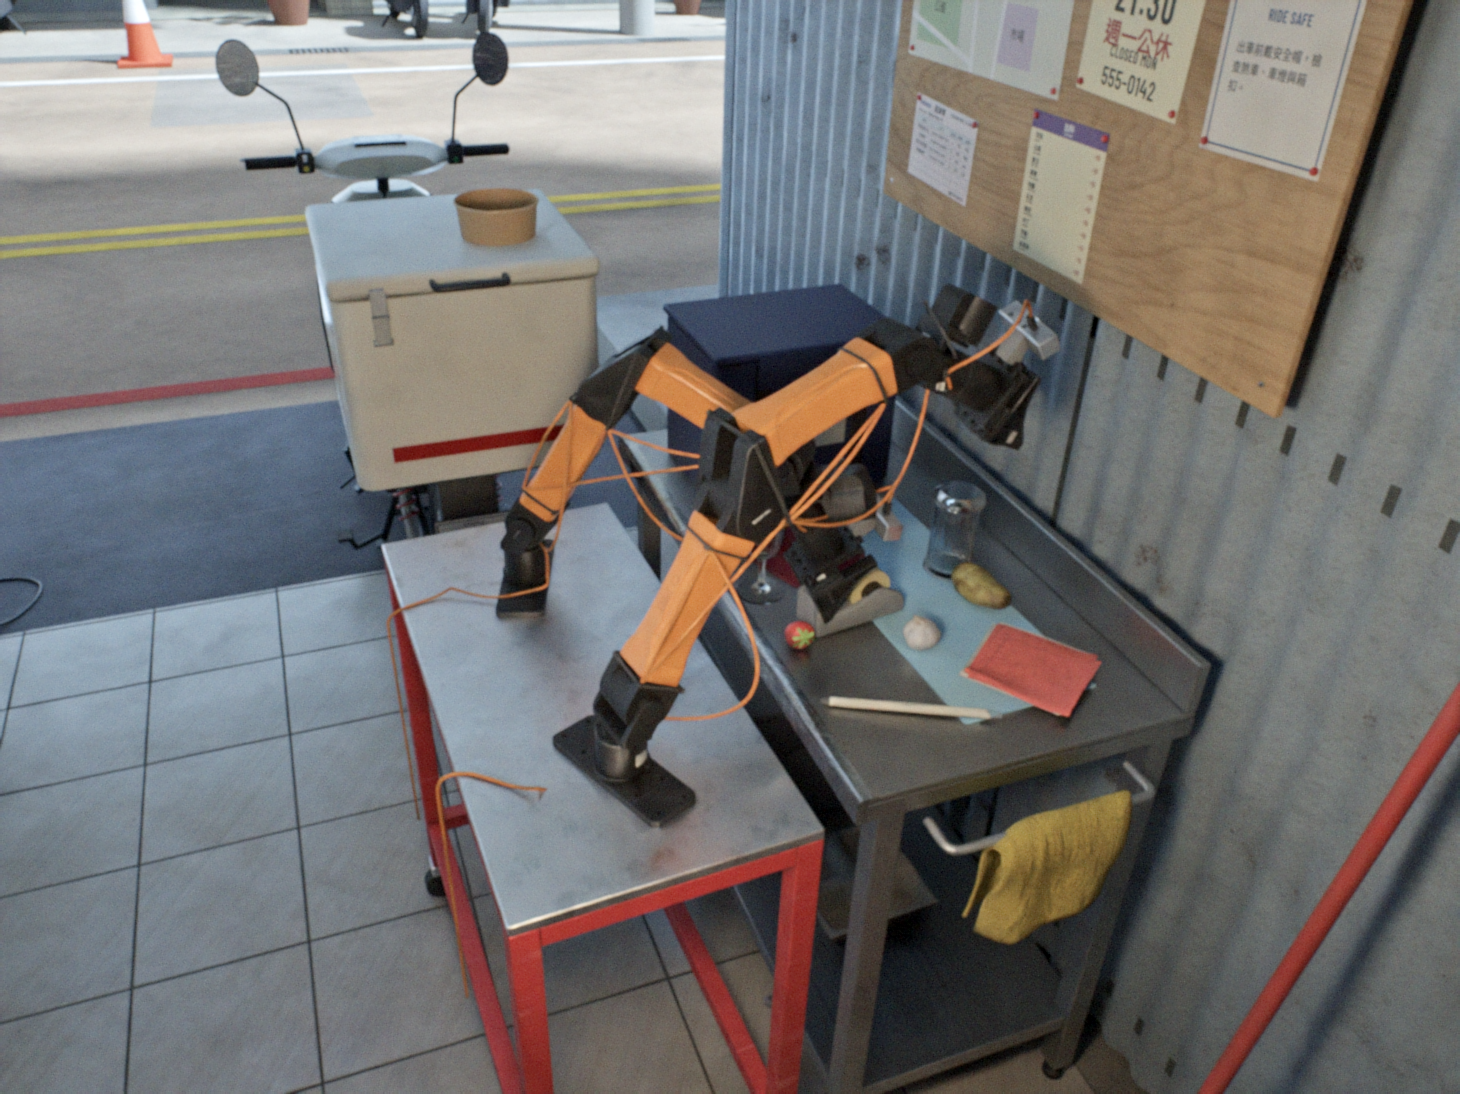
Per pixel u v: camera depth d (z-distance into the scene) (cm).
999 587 167.2
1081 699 153.3
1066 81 154.4
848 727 147.2
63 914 216.2
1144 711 151.5
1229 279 133.5
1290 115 121.7
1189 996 172.9
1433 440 118.3
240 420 390.8
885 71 210.1
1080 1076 194.1
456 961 209.9
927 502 196.6
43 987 202.9
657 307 444.8
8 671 275.6
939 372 131.1
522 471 366.2
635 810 133.6
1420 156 114.8
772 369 181.1
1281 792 148.4
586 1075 191.6
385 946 212.2
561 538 184.5
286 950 210.9
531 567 169.9
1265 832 152.3
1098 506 171.7
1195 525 154.1
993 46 168.1
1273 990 127.8
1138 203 145.5
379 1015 200.0
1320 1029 147.2
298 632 291.8
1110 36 145.0
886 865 144.9
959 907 202.3
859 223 227.3
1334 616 135.4
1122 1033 190.3
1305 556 138.1
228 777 247.8
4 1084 187.4
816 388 125.8
